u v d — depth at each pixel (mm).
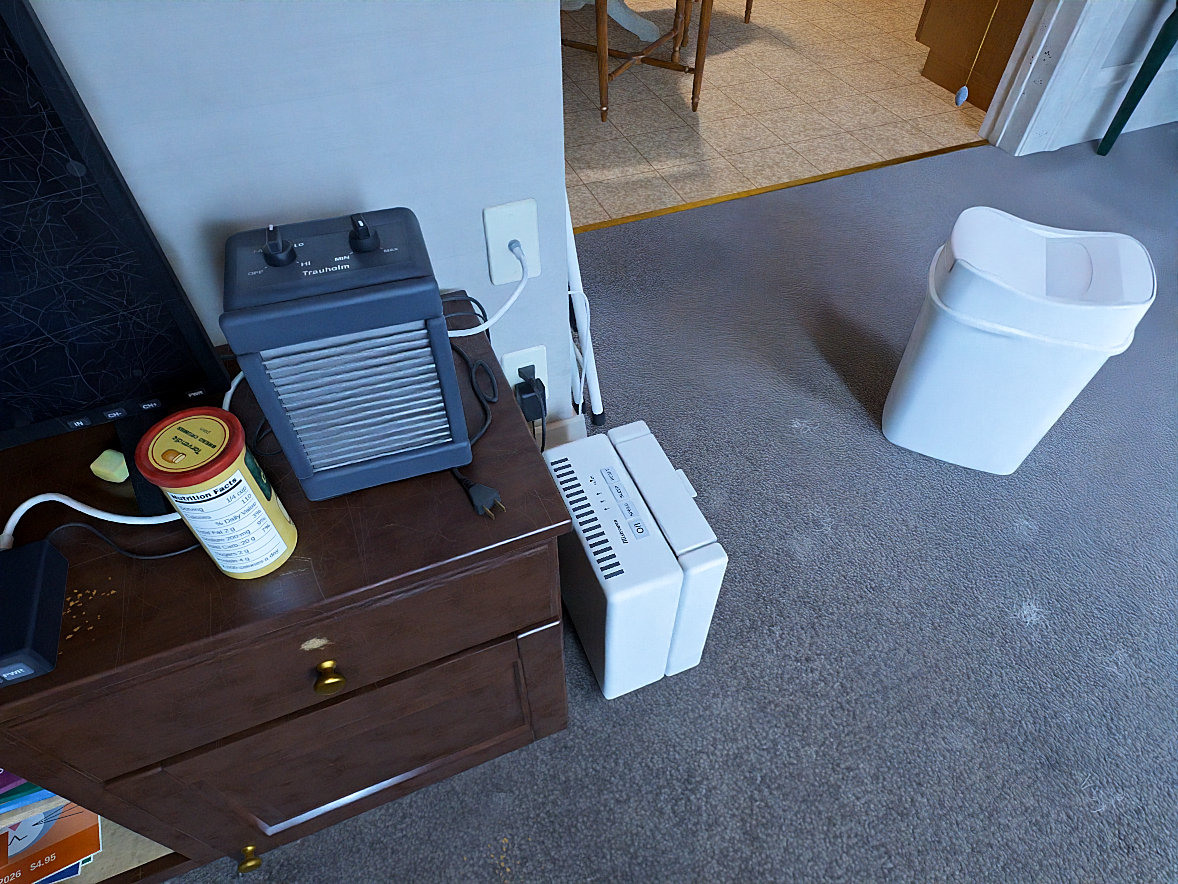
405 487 683
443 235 859
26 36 439
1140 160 2325
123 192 523
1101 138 2429
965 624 1207
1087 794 1029
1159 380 1619
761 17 3203
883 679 1141
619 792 1025
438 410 643
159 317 598
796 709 1108
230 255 554
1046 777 1044
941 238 2004
